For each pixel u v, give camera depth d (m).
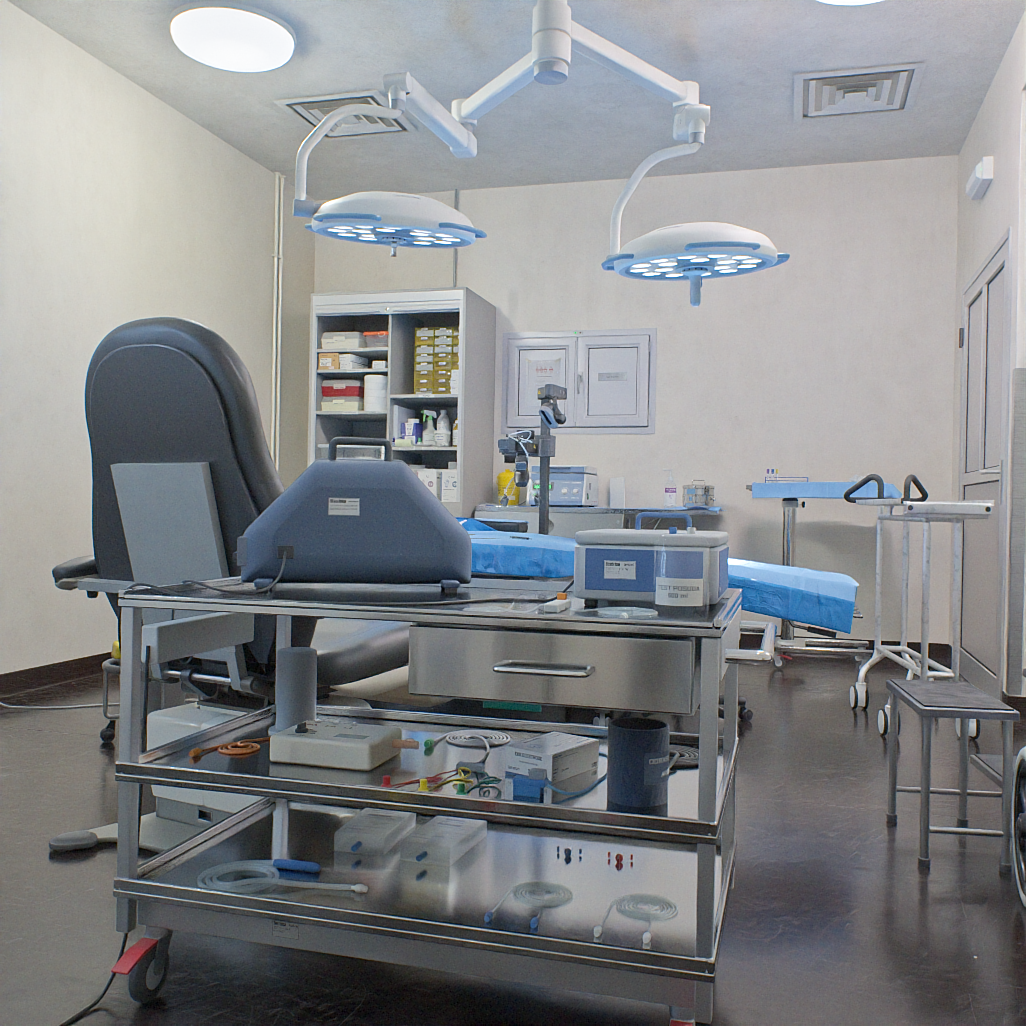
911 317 5.959
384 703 3.754
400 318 6.362
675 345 6.337
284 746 1.790
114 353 2.420
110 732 3.556
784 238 6.157
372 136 5.727
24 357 4.405
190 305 5.598
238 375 2.296
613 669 1.491
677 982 1.493
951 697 2.565
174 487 2.402
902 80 4.860
